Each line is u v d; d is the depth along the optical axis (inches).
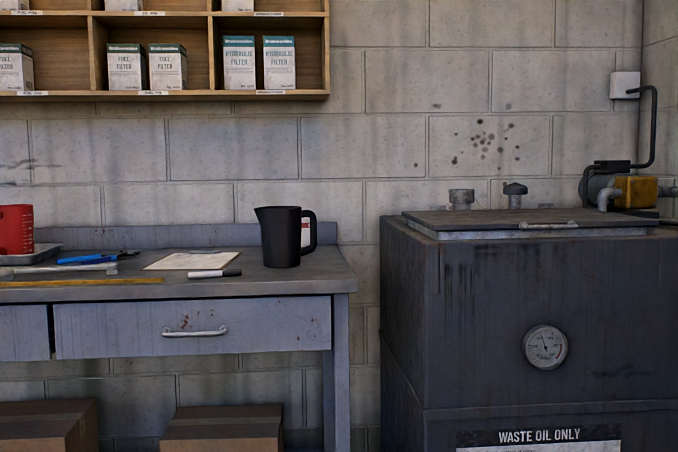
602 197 72.89
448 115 85.14
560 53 85.35
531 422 59.71
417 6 83.10
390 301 77.02
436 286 57.50
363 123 84.17
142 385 85.49
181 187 83.10
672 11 79.17
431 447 59.14
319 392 87.67
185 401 86.23
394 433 76.16
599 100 86.52
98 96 74.64
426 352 58.19
